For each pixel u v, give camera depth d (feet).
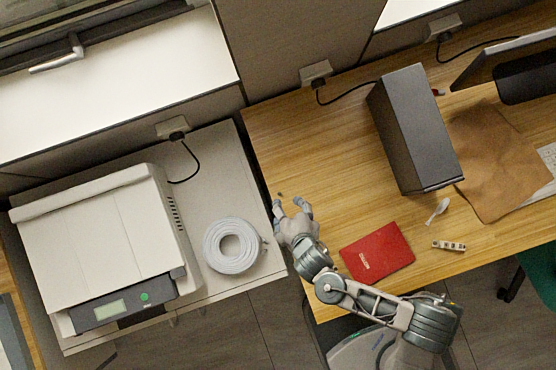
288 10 3.668
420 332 4.313
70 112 4.879
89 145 5.383
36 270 5.461
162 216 5.481
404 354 5.539
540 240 5.911
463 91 5.974
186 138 6.220
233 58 4.294
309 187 5.935
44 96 4.885
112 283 5.455
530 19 6.003
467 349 8.268
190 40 4.903
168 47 4.901
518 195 5.811
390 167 5.942
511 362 8.260
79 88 4.887
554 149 5.866
